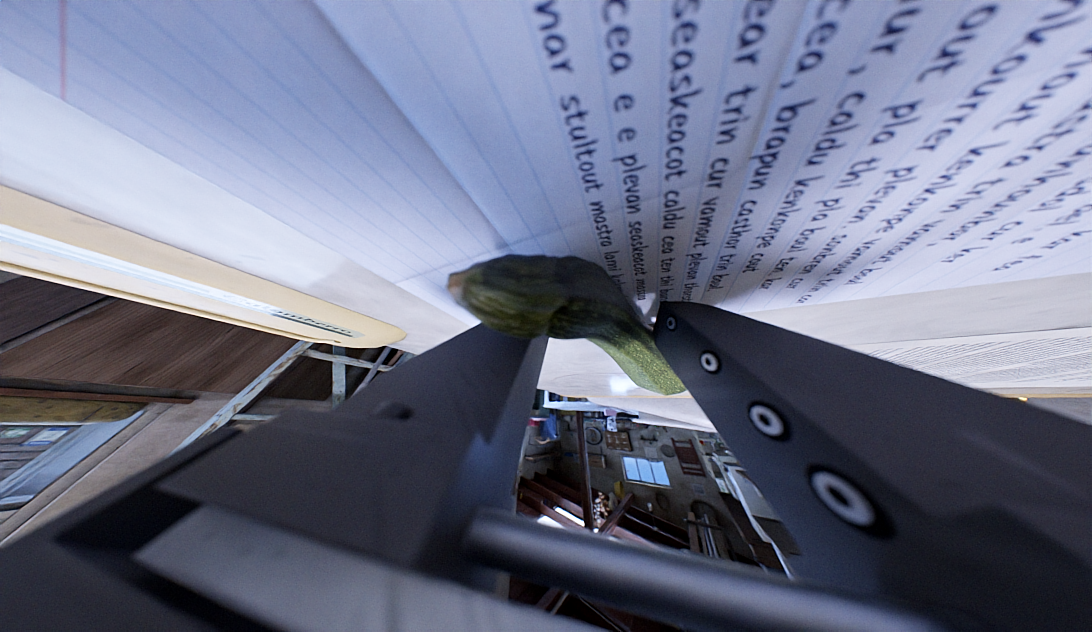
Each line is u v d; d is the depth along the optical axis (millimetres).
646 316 103
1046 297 75
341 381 920
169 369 792
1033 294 74
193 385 824
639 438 4854
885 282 72
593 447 5167
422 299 99
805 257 64
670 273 73
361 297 103
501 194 51
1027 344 109
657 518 3695
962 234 54
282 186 52
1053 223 50
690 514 3535
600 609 1759
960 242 56
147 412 783
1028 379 164
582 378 260
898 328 101
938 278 69
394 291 96
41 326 643
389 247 69
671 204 51
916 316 91
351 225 62
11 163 51
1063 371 143
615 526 3042
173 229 69
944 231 53
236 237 70
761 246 61
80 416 649
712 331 56
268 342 1013
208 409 840
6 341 601
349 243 68
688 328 62
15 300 621
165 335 803
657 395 361
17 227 65
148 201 59
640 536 3210
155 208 61
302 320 121
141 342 762
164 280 88
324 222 61
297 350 749
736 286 78
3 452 1644
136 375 740
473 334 66
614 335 75
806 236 57
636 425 4923
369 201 54
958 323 94
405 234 64
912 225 52
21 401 596
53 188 57
